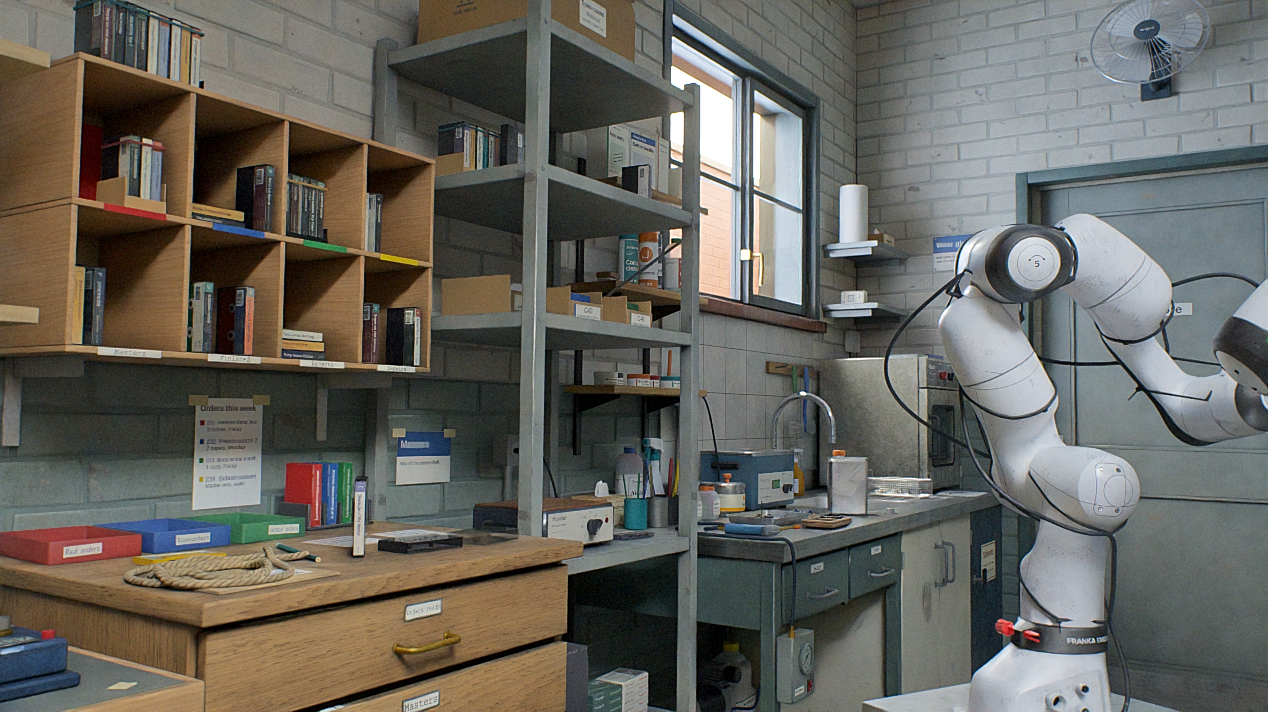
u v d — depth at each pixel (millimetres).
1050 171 3919
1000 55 4062
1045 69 3962
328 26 1990
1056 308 3972
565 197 1991
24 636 1019
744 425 3421
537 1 1825
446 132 1992
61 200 1341
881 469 3751
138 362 1605
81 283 1354
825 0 4125
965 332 1411
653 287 2709
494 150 2038
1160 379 1508
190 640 1114
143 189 1444
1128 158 3784
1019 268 1338
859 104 4385
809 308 3972
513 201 2036
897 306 4238
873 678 2964
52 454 1535
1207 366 3686
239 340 1562
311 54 1956
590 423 2697
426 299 1870
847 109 4304
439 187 1940
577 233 2389
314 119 1956
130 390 1639
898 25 4305
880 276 4290
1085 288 1410
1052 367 3968
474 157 1989
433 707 1393
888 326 4254
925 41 4239
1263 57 3559
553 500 2099
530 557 1546
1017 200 3981
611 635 2763
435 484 2212
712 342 3247
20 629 1051
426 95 2213
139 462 1648
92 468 1584
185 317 1459
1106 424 3861
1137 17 3572
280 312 1595
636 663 2857
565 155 2635
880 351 4271
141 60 1469
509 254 2436
